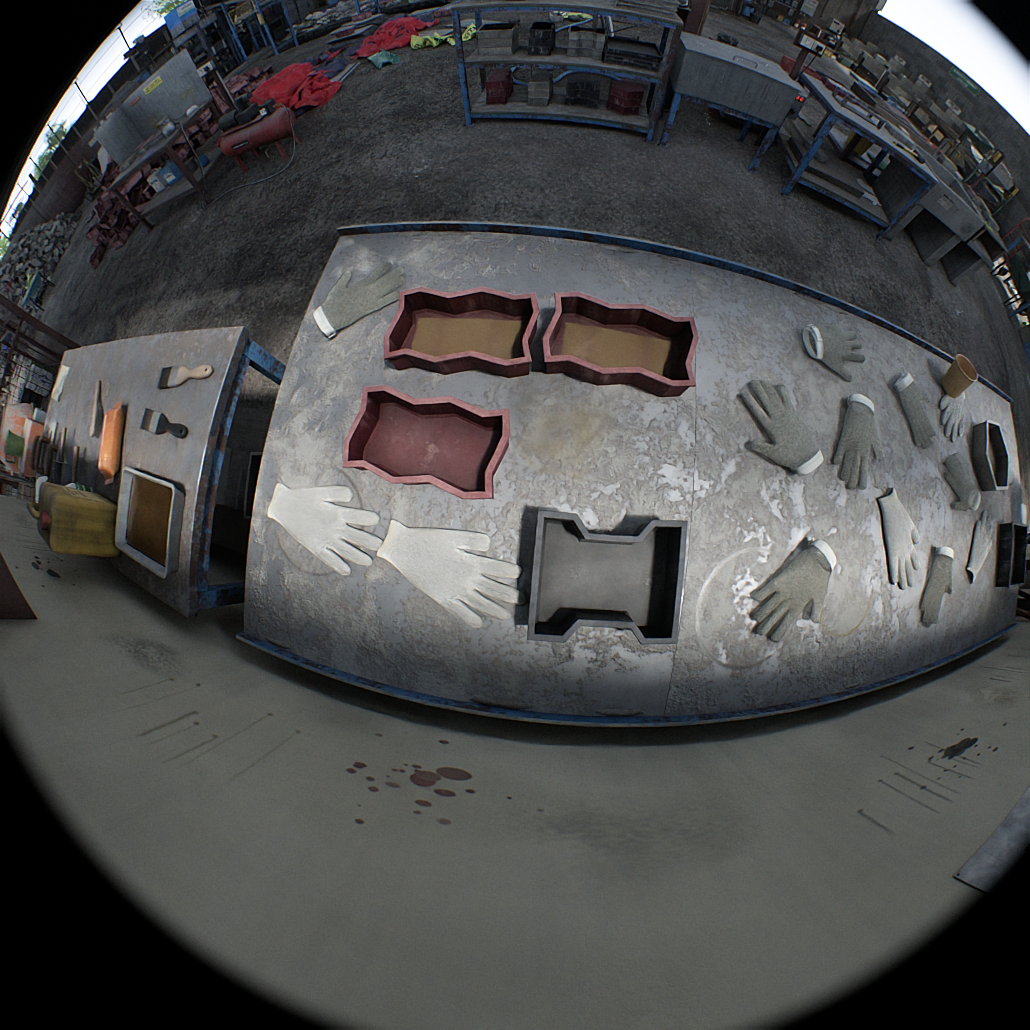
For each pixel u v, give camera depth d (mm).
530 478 604
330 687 537
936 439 659
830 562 546
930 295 1806
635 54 1279
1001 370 1763
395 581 562
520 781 390
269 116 1411
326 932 73
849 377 663
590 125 1892
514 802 340
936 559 590
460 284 673
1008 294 2135
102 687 174
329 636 534
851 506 614
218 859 87
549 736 533
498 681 536
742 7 3559
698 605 571
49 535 249
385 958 68
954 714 329
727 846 237
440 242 695
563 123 1887
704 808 321
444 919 133
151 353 578
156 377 566
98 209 1360
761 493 612
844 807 239
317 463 594
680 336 649
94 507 394
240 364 622
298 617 537
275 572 550
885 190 1691
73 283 1682
